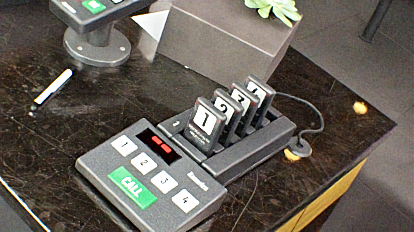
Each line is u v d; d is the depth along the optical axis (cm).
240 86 93.8
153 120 100.9
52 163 87.1
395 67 312.6
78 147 91.1
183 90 109.5
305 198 98.0
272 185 97.9
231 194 93.5
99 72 106.0
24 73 99.8
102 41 108.8
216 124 87.6
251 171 98.9
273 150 101.1
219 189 87.0
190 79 112.6
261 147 95.8
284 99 117.1
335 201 128.6
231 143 94.7
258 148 95.3
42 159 87.1
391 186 236.8
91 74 104.9
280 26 116.4
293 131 103.0
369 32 321.6
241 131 95.9
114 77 106.2
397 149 257.2
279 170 101.1
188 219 82.9
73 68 103.3
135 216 81.9
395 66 313.5
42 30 110.1
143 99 104.2
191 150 90.3
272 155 102.5
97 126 95.7
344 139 113.3
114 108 100.2
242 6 117.7
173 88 109.0
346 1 355.5
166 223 81.8
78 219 81.1
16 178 83.0
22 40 106.2
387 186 236.0
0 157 84.8
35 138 89.7
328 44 308.0
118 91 103.7
